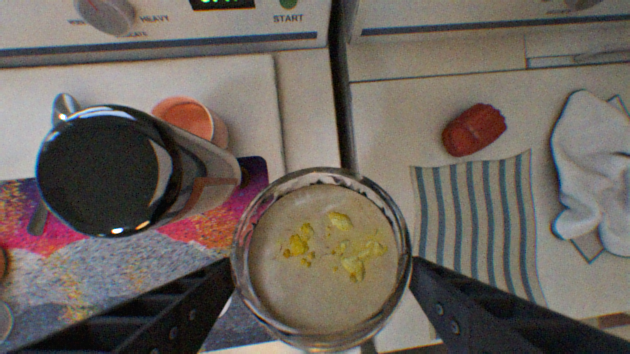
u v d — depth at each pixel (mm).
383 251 106
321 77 357
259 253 116
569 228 363
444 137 357
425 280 87
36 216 300
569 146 385
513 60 383
